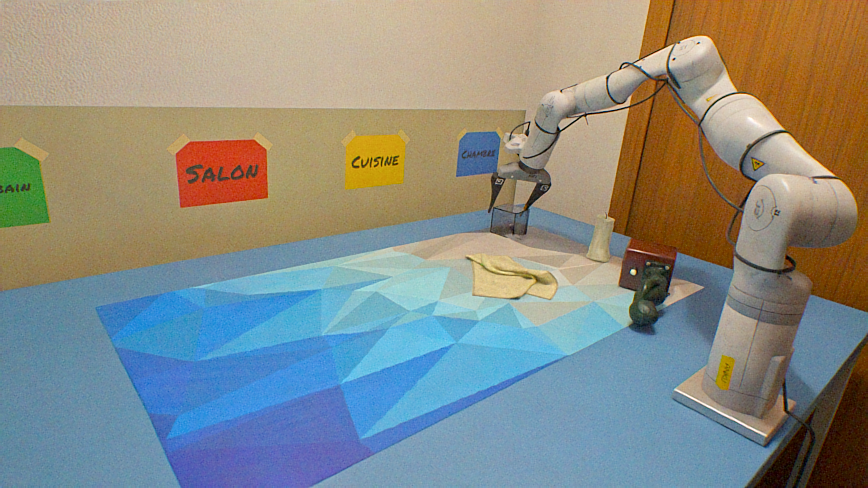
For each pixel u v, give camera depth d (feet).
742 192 4.561
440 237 4.590
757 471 2.091
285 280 3.460
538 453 2.084
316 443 2.032
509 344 2.891
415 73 4.925
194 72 3.626
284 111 4.154
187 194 3.837
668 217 5.089
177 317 2.877
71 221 3.392
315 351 2.662
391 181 5.117
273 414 2.174
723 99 2.693
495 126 5.910
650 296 3.256
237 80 3.839
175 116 3.625
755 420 2.314
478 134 5.759
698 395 2.465
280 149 4.227
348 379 2.454
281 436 2.054
